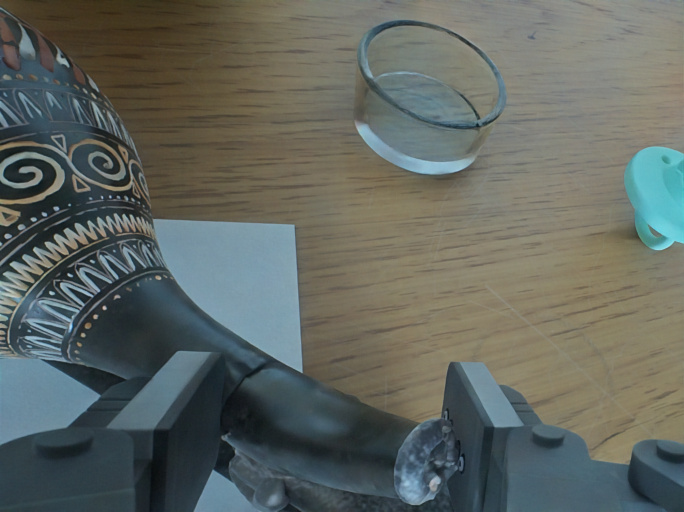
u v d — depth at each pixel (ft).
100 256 0.348
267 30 0.704
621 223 0.820
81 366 0.416
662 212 0.704
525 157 0.798
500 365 0.625
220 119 0.618
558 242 0.749
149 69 0.609
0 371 0.432
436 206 0.690
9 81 0.328
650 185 0.722
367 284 0.602
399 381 0.567
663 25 1.156
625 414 0.667
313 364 0.539
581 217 0.790
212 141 0.602
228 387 0.357
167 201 0.551
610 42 1.037
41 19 0.583
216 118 0.616
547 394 0.634
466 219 0.700
